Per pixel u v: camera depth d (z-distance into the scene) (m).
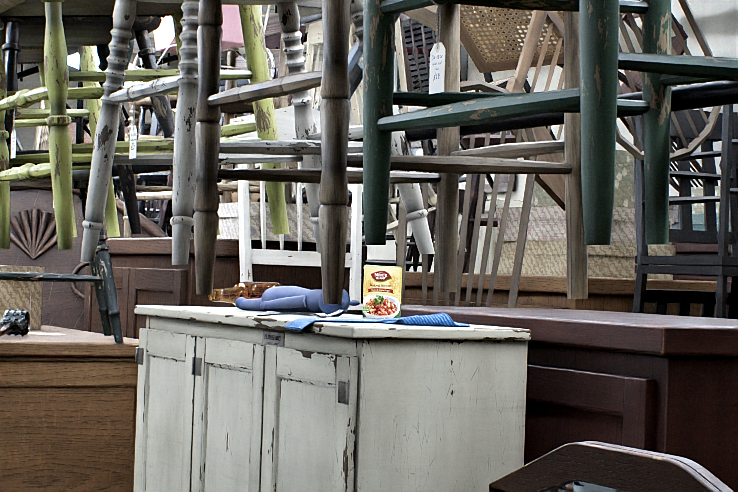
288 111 4.518
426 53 7.341
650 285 4.721
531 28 4.049
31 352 4.043
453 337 2.721
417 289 5.405
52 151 2.641
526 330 2.788
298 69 2.680
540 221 4.958
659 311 4.530
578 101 1.401
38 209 5.600
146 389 3.515
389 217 5.501
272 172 2.195
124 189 3.554
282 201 2.859
